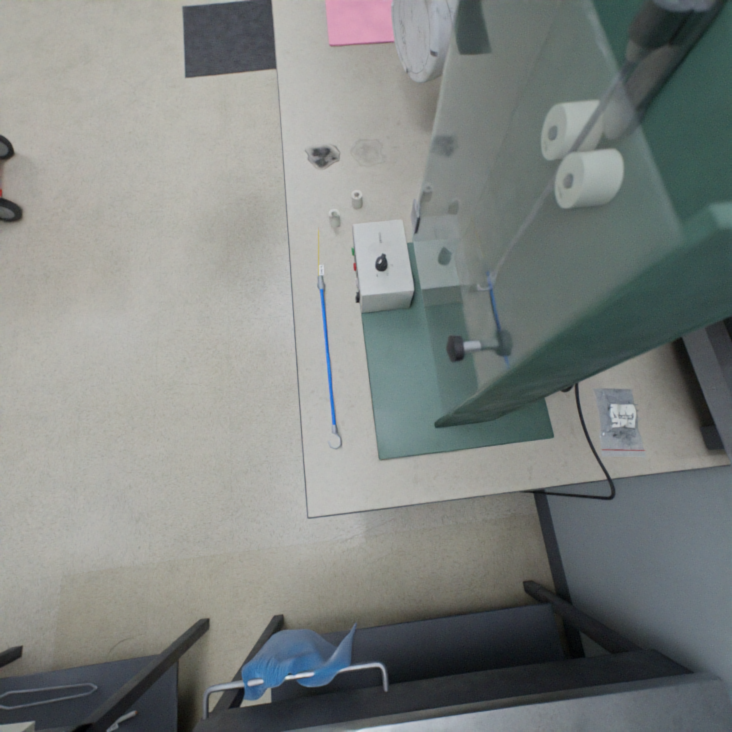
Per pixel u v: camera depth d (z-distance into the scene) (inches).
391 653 44.18
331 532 55.62
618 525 38.80
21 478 57.48
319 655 31.53
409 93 34.75
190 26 84.07
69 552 54.68
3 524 55.69
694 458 25.77
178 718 49.33
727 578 27.71
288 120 33.78
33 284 66.55
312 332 28.16
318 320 28.43
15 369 62.23
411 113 34.09
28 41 82.62
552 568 53.75
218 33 83.63
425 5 22.94
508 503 56.86
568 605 43.52
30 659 51.07
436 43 23.67
